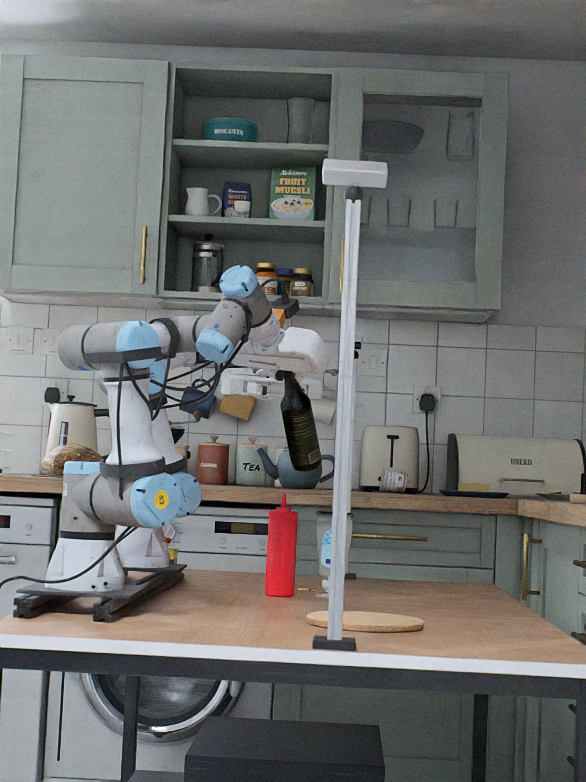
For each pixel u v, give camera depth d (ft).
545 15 12.048
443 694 11.019
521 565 11.120
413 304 12.116
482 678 5.676
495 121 12.220
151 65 12.323
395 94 12.271
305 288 12.502
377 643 6.026
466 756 10.954
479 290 12.113
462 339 13.081
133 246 12.233
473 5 11.882
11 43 13.412
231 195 12.897
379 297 12.127
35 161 12.308
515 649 6.043
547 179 13.203
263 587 8.774
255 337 7.330
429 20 12.319
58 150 12.311
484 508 10.965
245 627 6.415
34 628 5.987
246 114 13.248
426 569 11.070
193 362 8.816
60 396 12.995
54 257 12.241
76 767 11.109
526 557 10.433
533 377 13.041
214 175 13.211
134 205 12.260
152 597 7.718
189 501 8.277
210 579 9.233
